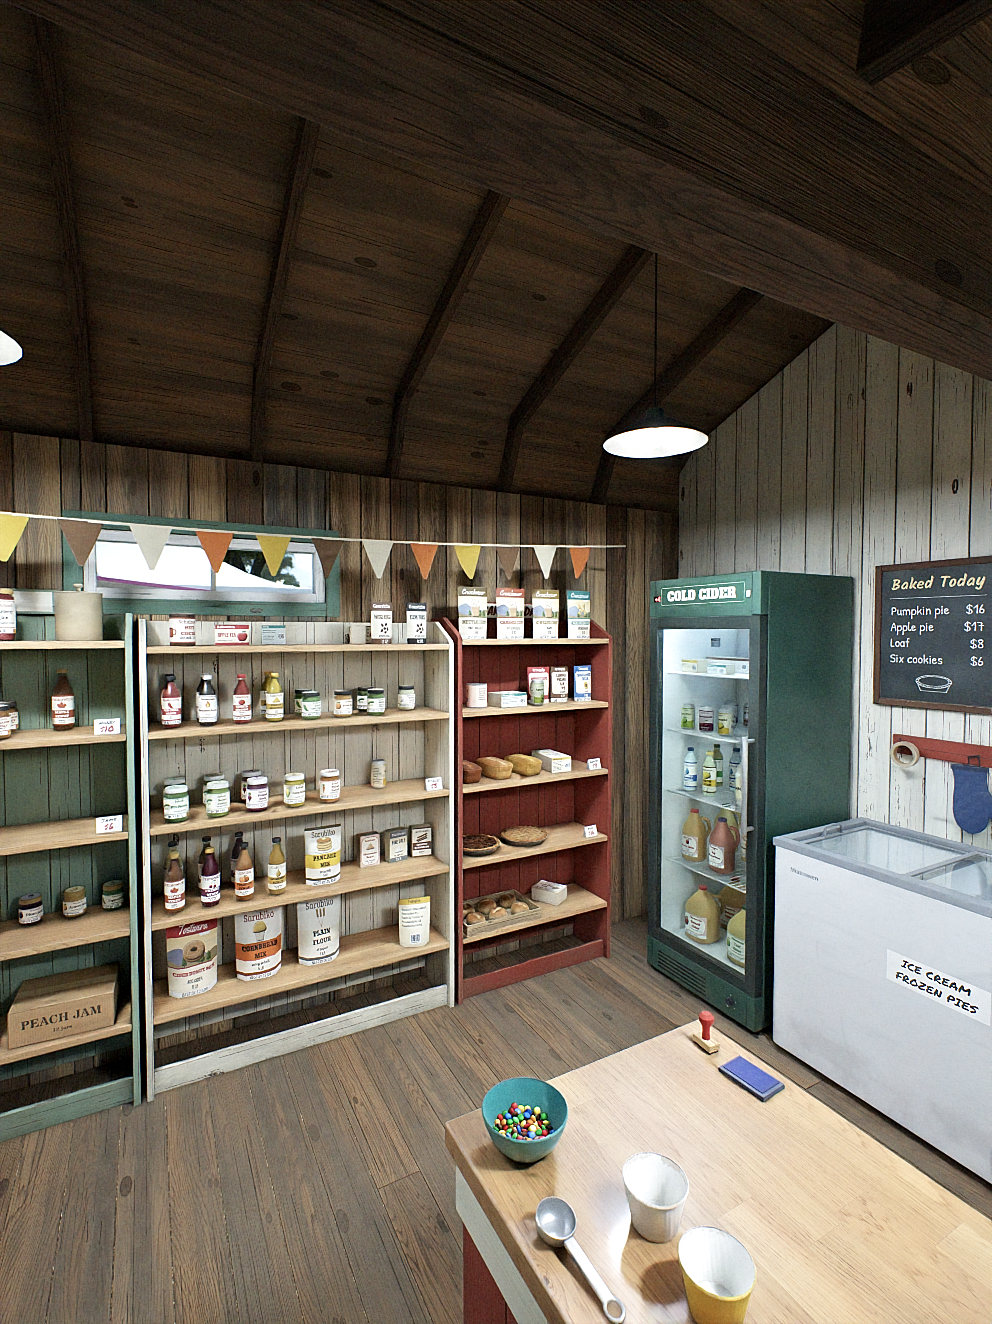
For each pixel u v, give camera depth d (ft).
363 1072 7.895
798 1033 7.972
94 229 6.422
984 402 7.905
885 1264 2.537
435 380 9.273
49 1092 7.550
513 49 1.817
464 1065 8.024
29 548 7.500
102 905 7.721
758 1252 2.586
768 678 8.475
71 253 6.319
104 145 5.755
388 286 7.661
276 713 8.095
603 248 7.713
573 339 8.787
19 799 7.491
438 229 7.096
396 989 9.735
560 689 10.565
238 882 7.947
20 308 7.066
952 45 2.779
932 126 3.283
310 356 8.439
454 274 7.539
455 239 7.247
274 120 5.815
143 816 7.286
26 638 7.477
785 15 2.690
